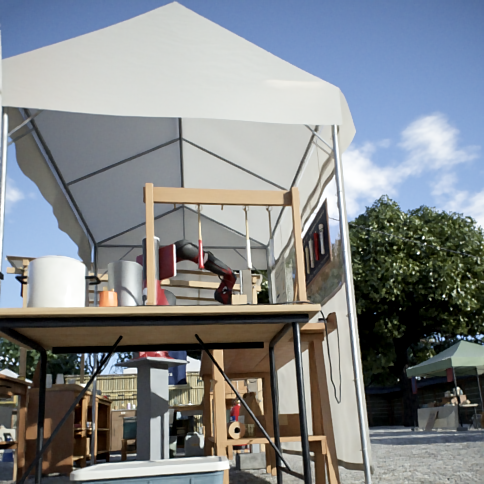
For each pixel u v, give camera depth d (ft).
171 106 6.559
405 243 71.326
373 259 71.012
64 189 9.455
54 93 6.345
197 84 6.679
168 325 4.210
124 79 6.559
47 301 4.505
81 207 10.331
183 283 15.575
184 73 6.691
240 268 12.764
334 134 6.924
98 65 6.540
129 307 4.047
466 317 73.170
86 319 4.071
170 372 11.738
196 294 17.865
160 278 6.924
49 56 6.452
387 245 69.488
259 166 9.601
